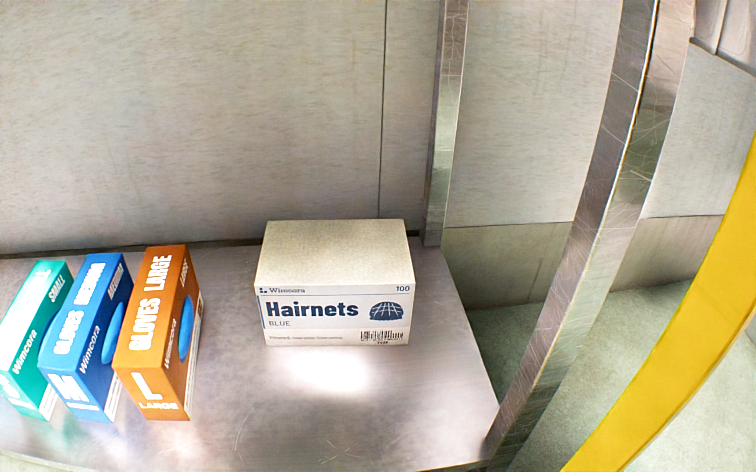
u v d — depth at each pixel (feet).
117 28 1.799
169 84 2.048
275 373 1.903
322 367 1.945
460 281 3.144
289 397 1.806
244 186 2.483
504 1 2.005
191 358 1.842
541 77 2.290
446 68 2.017
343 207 2.660
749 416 2.302
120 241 2.575
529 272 3.193
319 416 1.738
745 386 2.542
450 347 2.055
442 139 2.249
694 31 1.488
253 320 2.150
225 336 2.056
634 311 3.323
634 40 0.684
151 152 2.259
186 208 2.511
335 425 1.707
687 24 0.613
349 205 2.657
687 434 2.311
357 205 2.664
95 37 1.794
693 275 3.622
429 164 2.379
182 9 1.823
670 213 3.067
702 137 2.647
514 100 2.365
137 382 1.462
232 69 2.066
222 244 2.690
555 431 2.482
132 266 2.422
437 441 1.654
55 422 1.517
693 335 0.418
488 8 2.025
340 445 1.632
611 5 2.028
